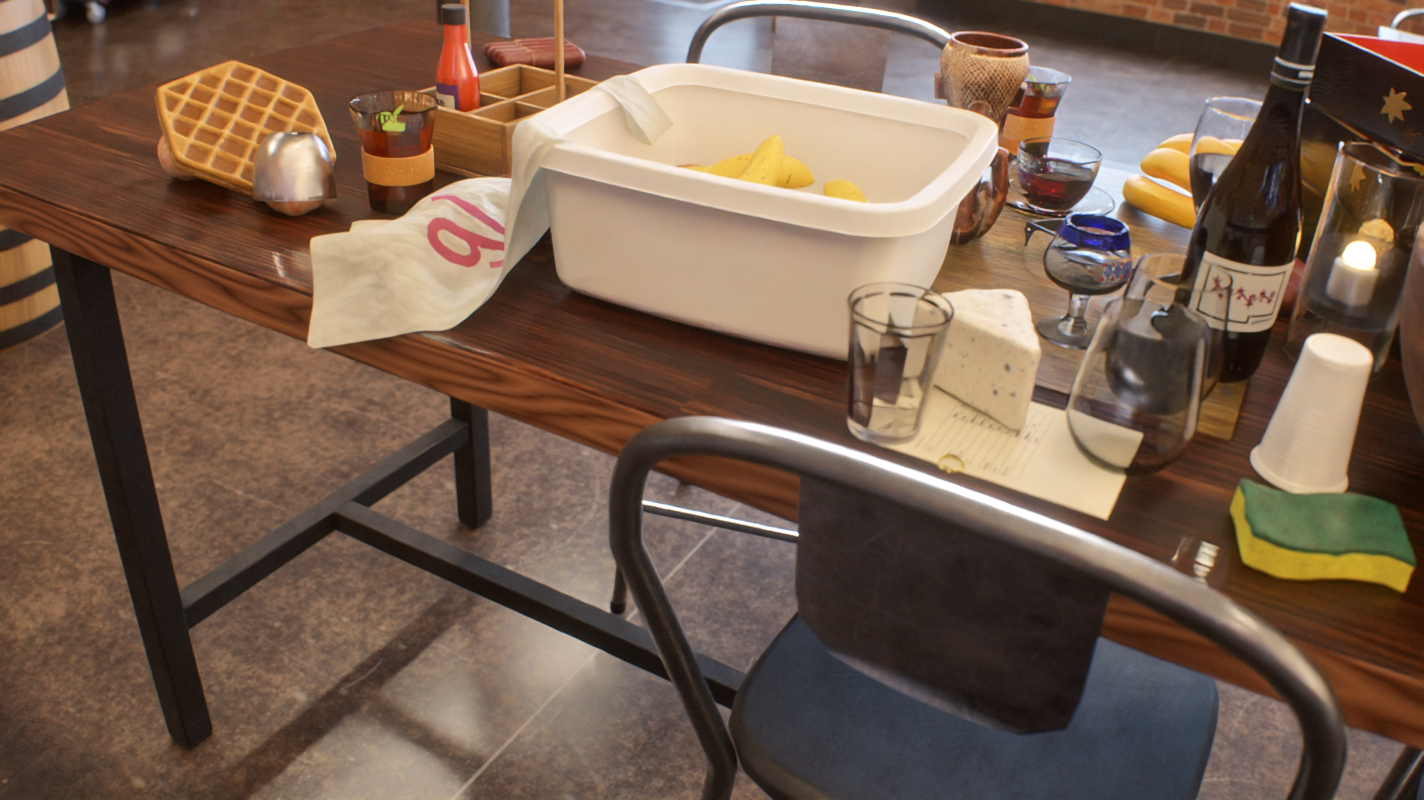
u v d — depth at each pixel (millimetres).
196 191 1164
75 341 1348
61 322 2806
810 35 1903
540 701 1811
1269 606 678
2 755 1608
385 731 1736
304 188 1089
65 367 2627
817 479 681
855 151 1107
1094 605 635
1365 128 1069
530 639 1933
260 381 2628
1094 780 916
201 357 2709
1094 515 752
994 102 1073
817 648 1030
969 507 636
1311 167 1151
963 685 715
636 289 947
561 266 977
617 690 1842
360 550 2114
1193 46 6391
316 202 1111
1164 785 910
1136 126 5012
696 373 889
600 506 2279
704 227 887
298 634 1909
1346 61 1084
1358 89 1071
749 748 924
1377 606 682
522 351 903
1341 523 714
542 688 1836
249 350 2753
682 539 2201
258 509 2203
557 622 1652
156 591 1531
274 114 1209
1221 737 1825
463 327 933
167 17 5830
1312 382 766
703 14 6529
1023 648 675
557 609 1645
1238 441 848
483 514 2191
